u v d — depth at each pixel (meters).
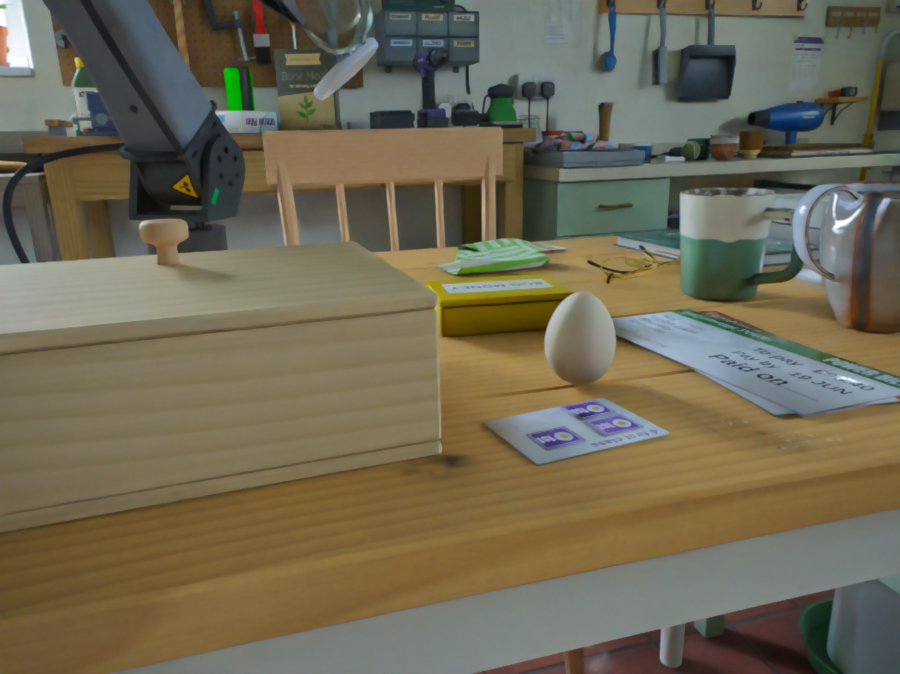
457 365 0.480
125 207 2.345
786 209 0.596
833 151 2.475
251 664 0.327
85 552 0.273
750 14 2.785
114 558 0.268
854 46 2.982
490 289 0.570
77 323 0.281
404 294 0.319
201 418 0.300
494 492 0.310
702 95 2.790
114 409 0.287
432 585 0.279
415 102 2.524
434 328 0.326
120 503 0.298
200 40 2.256
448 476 0.325
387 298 0.315
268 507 0.302
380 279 0.353
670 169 2.216
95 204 2.240
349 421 0.324
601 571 0.373
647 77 2.753
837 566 0.424
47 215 2.019
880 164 2.442
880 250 0.500
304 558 0.265
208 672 0.322
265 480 0.317
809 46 2.917
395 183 2.079
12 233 0.541
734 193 0.671
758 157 2.456
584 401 0.408
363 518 0.291
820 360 0.463
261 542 0.276
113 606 0.244
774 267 0.785
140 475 0.298
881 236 0.497
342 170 1.192
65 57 2.165
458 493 0.310
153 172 0.570
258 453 0.313
